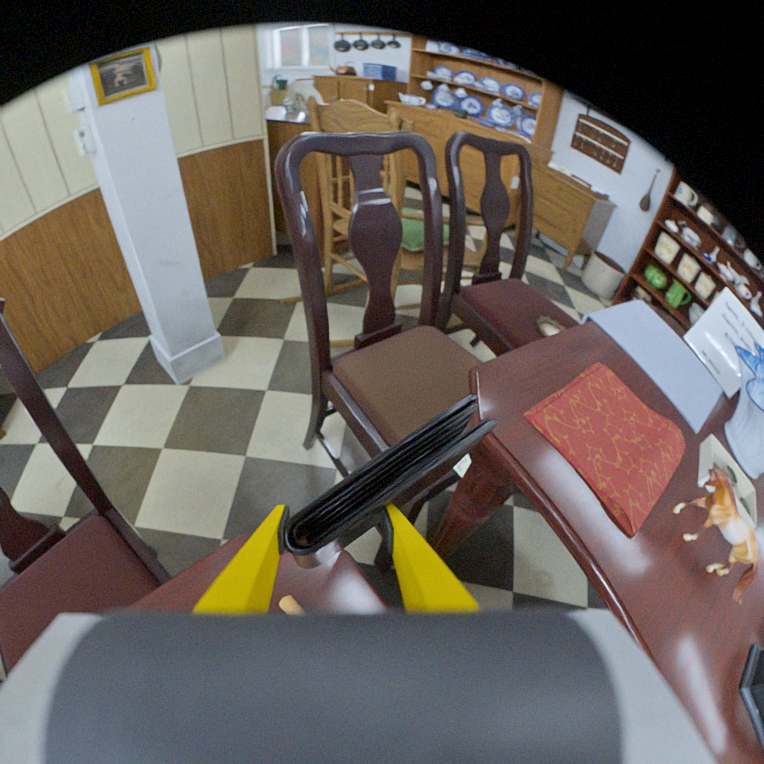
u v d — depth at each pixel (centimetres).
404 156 186.8
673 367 57.8
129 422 145.9
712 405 55.3
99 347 161.0
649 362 57.4
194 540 131.1
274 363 151.3
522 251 95.8
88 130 43.3
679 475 50.3
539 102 74.2
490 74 71.4
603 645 6.3
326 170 95.7
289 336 155.9
